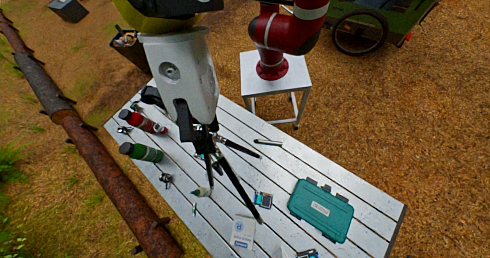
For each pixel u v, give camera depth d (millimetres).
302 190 576
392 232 534
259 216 347
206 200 687
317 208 544
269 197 633
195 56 152
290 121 1331
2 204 1448
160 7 108
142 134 902
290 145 721
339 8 1522
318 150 1383
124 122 965
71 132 1770
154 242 1157
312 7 448
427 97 1403
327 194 556
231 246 601
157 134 883
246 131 791
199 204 686
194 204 678
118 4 130
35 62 2713
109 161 1595
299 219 554
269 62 848
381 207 568
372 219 558
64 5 3151
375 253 520
